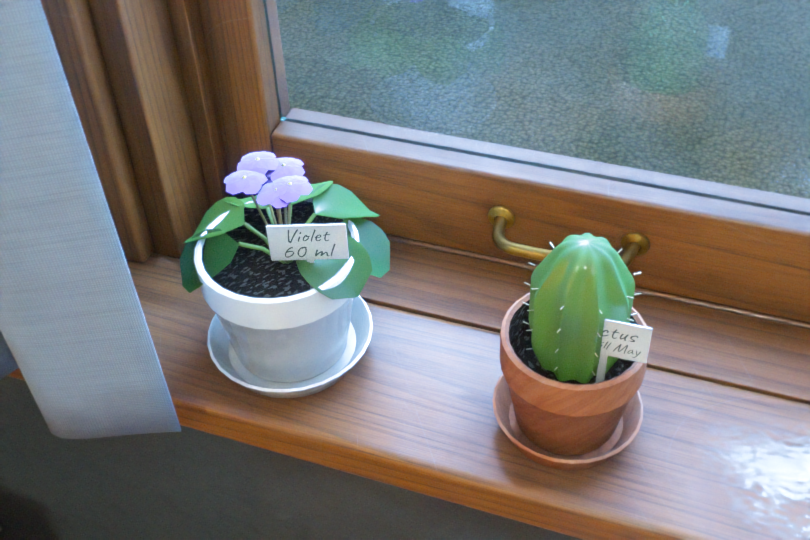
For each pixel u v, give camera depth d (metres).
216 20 0.625
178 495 0.912
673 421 0.566
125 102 0.611
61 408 0.526
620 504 0.527
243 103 0.661
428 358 0.609
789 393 0.578
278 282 0.572
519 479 0.541
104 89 0.598
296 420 0.577
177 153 0.657
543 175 0.625
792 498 0.526
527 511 0.541
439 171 0.640
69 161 0.427
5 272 0.461
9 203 0.436
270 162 0.557
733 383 0.586
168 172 0.651
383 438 0.565
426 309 0.640
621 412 0.527
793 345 0.605
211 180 0.696
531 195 0.627
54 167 0.428
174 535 0.967
